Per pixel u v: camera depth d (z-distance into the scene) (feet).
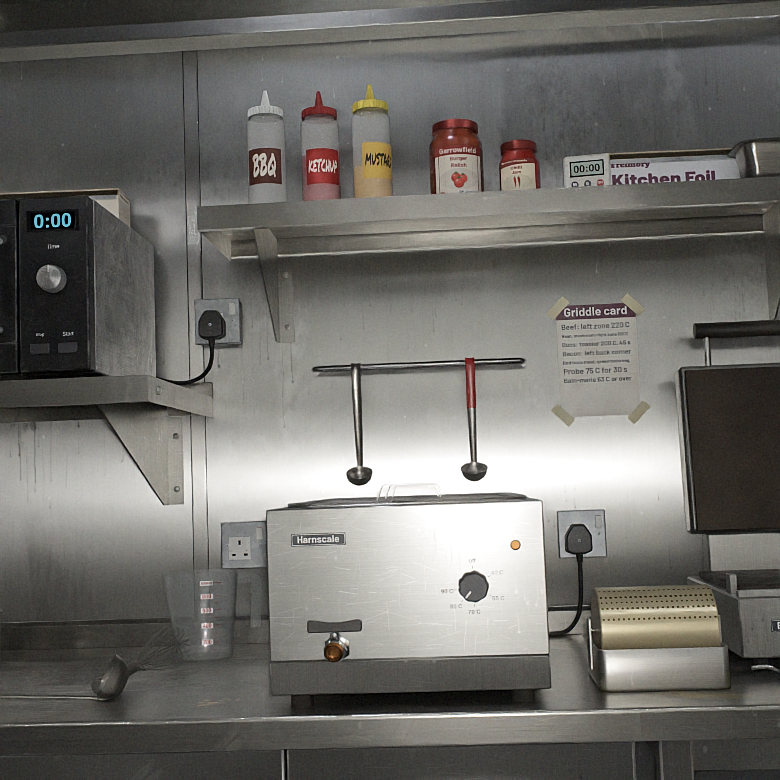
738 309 7.014
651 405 7.000
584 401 7.025
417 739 4.619
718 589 5.705
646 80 7.167
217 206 6.333
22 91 7.425
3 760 4.805
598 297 7.075
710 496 6.342
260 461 7.127
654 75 7.166
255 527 6.958
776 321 6.634
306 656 4.772
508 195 6.233
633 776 4.636
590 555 6.815
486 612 4.739
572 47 7.214
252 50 7.348
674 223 7.078
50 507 7.189
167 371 7.212
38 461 7.218
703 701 4.660
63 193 6.877
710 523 6.316
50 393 5.703
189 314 7.223
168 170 7.319
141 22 7.324
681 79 7.153
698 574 6.900
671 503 6.944
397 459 7.073
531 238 7.128
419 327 7.132
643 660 4.922
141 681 5.670
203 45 7.275
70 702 5.161
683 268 7.056
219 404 7.173
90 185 7.344
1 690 5.552
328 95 7.291
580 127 7.169
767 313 7.000
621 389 7.016
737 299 7.019
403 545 4.784
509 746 4.676
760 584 5.452
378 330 7.147
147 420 6.716
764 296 7.010
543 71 7.214
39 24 7.367
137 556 7.128
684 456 6.459
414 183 7.208
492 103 7.218
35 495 7.201
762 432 6.386
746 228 7.047
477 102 7.225
